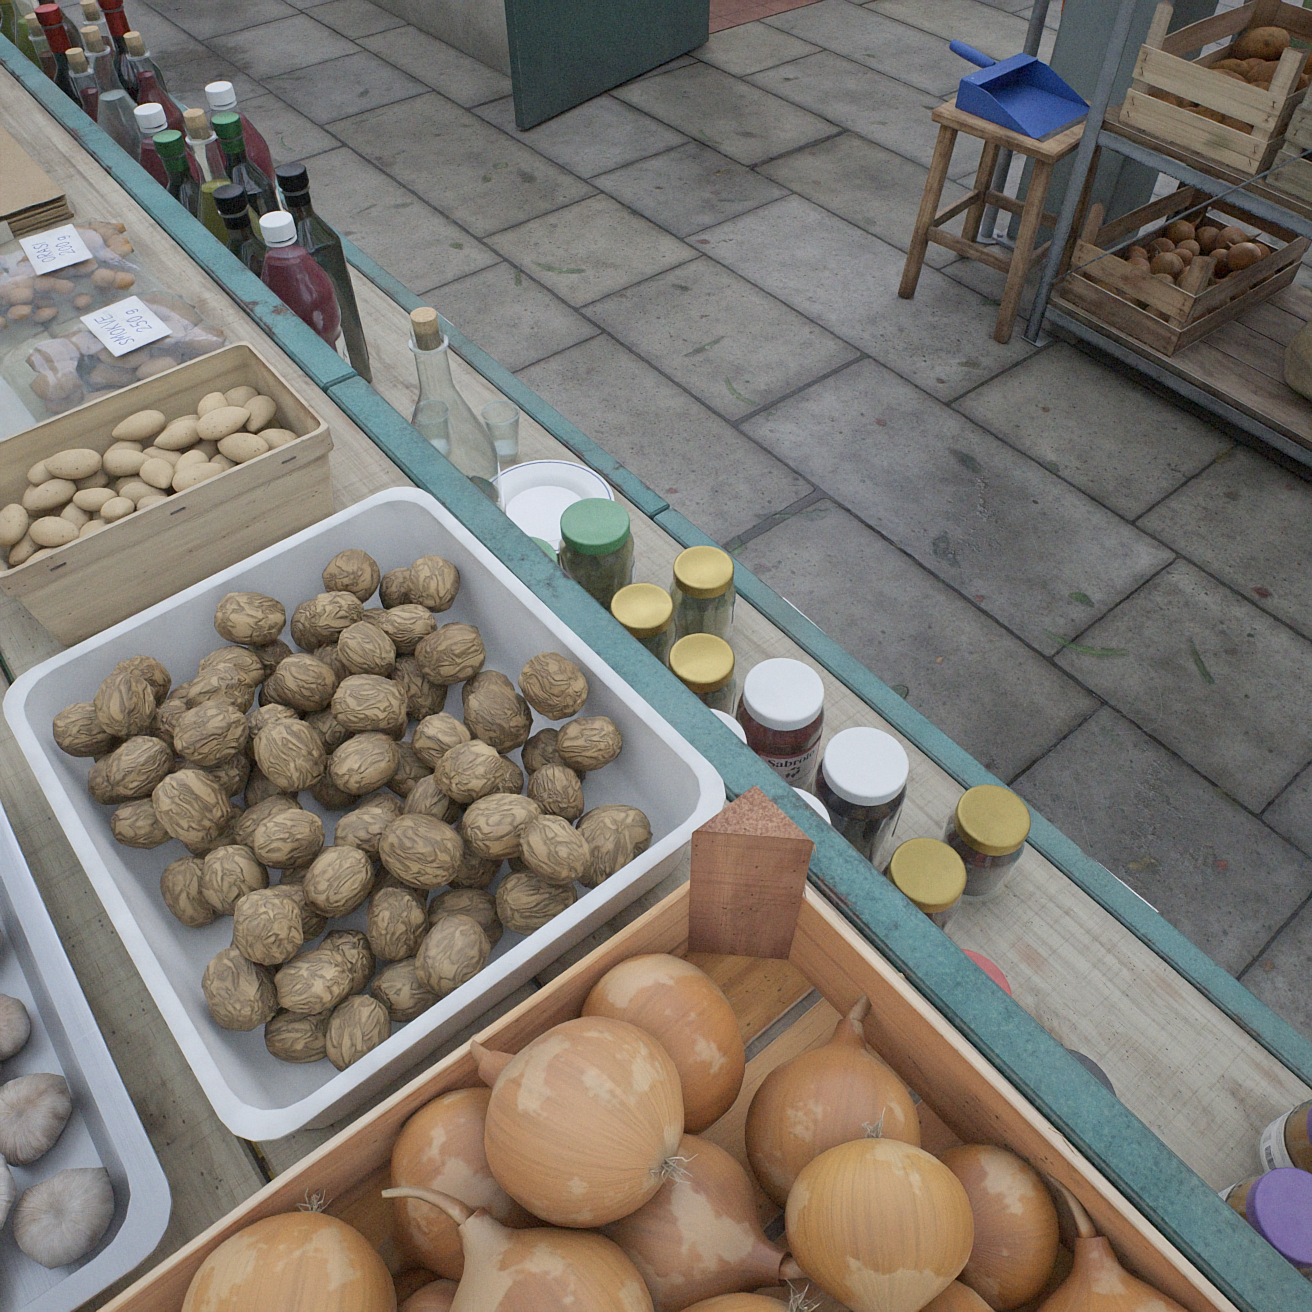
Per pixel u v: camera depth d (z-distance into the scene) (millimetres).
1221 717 1738
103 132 1065
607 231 2747
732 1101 415
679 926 462
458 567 604
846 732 813
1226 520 2046
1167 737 1712
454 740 515
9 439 624
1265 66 1996
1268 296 2334
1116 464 2152
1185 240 2402
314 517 673
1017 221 2670
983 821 798
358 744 505
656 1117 341
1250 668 1806
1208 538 2013
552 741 535
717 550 982
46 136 1063
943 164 2280
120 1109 410
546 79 3078
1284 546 2000
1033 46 2357
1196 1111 743
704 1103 400
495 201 2853
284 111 3245
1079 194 2142
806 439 2197
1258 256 2300
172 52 3582
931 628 1863
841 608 1893
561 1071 340
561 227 2761
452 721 520
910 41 3615
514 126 3158
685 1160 344
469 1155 367
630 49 3288
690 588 955
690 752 497
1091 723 1731
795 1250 340
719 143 3082
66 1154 434
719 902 448
